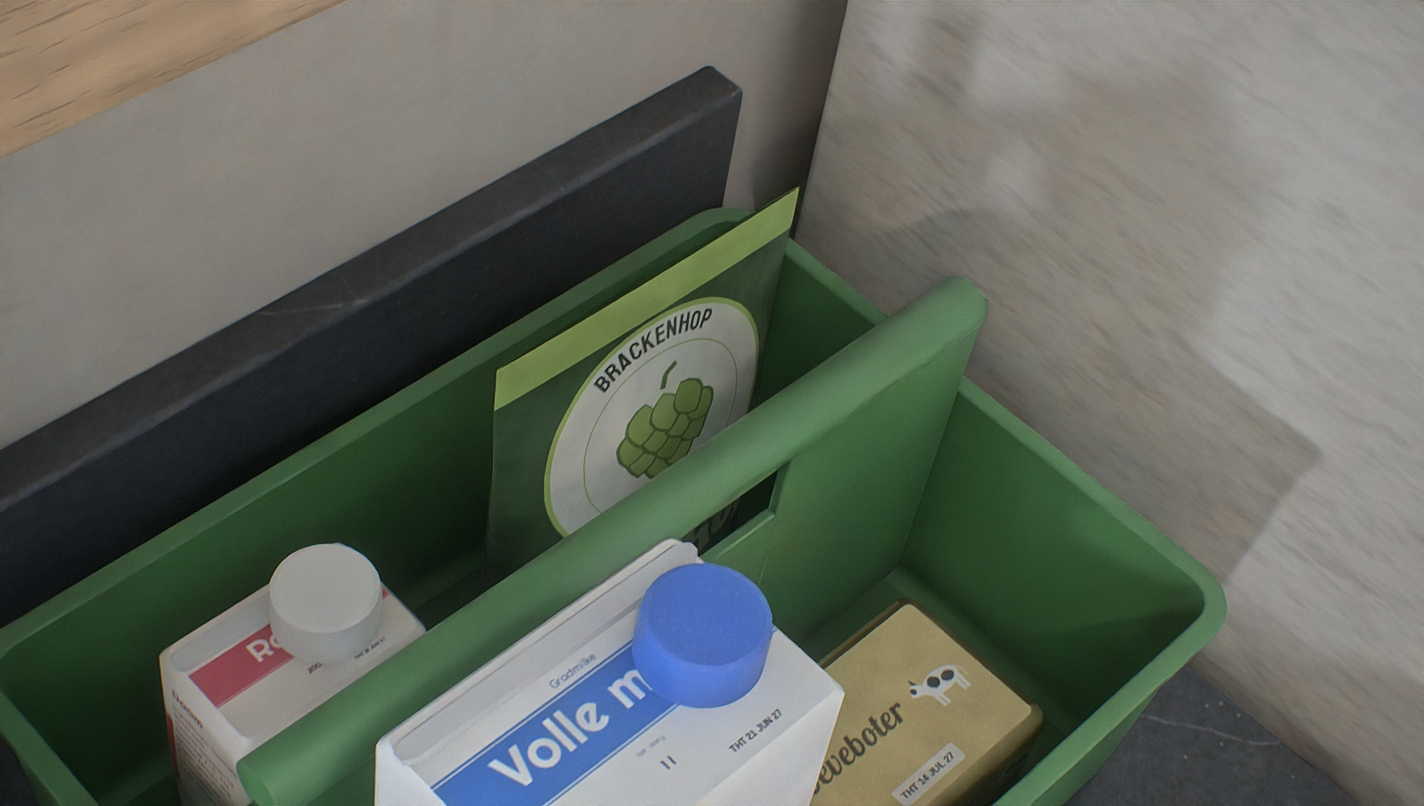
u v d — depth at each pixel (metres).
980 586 0.694
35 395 0.593
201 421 0.626
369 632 0.551
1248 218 0.640
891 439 0.630
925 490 0.692
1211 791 0.684
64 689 0.582
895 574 0.722
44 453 0.596
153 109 0.552
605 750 0.440
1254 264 0.648
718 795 0.438
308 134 0.607
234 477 0.660
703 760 0.441
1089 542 0.644
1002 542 0.675
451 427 0.650
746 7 0.745
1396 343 0.622
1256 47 0.605
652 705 0.449
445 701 0.443
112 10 0.170
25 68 0.168
